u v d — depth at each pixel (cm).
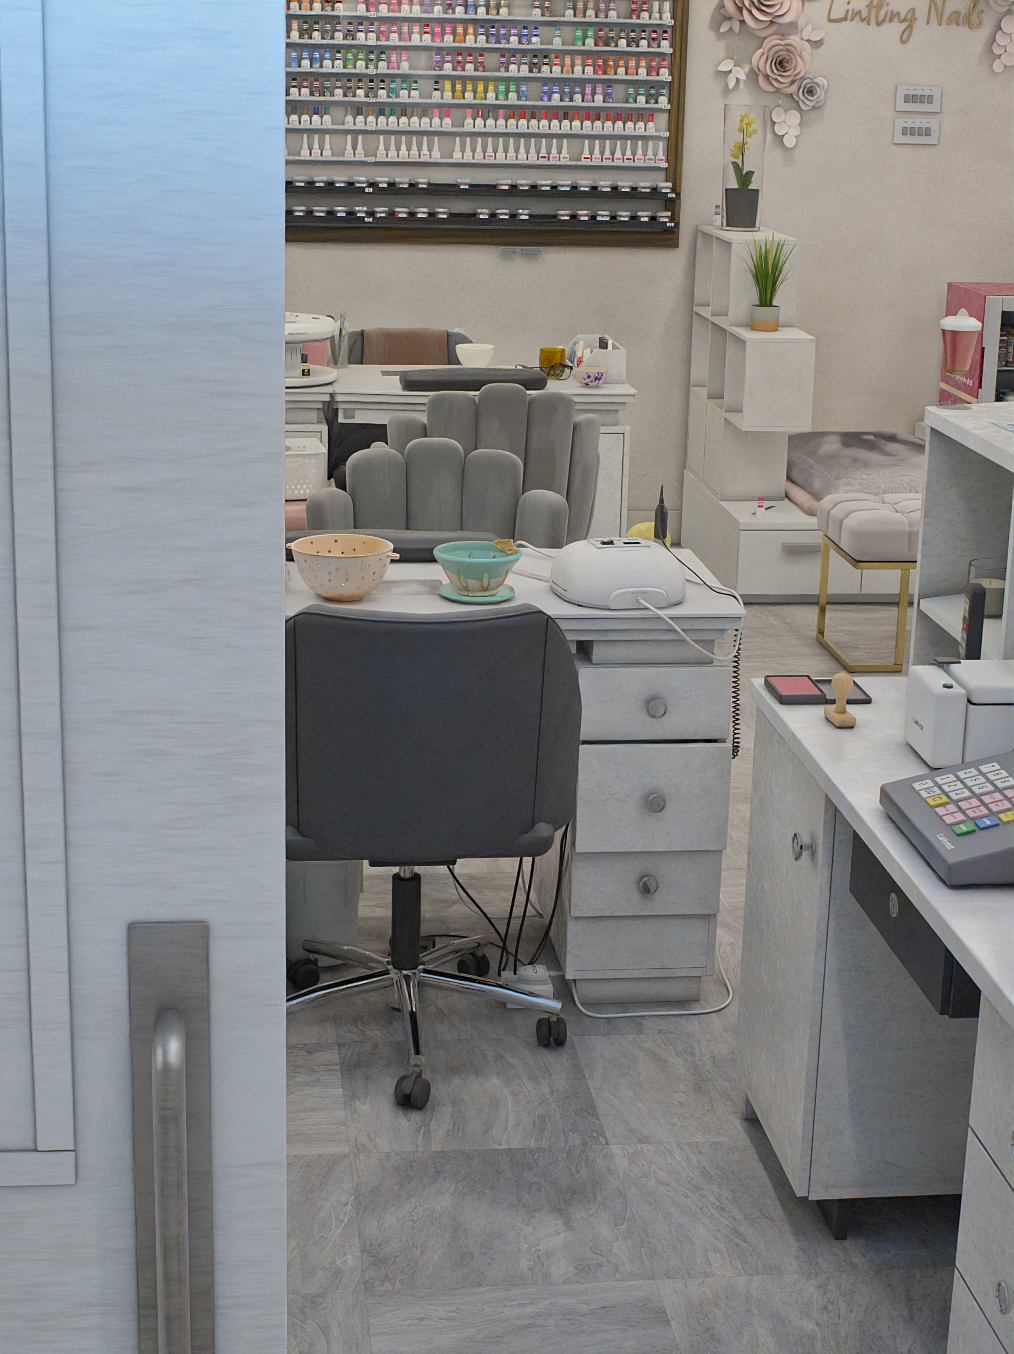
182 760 122.0
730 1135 367.2
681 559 433.9
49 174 112.8
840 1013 322.9
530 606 358.9
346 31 742.4
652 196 758.9
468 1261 327.0
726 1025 408.7
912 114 772.4
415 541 424.5
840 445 737.1
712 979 428.8
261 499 118.6
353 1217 338.5
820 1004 322.4
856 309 788.9
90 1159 127.9
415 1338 307.0
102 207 113.6
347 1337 306.8
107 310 115.0
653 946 413.5
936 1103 328.8
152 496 117.9
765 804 348.8
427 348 709.5
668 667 398.3
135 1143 127.5
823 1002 322.2
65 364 115.5
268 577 119.8
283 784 123.1
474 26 746.7
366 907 460.1
